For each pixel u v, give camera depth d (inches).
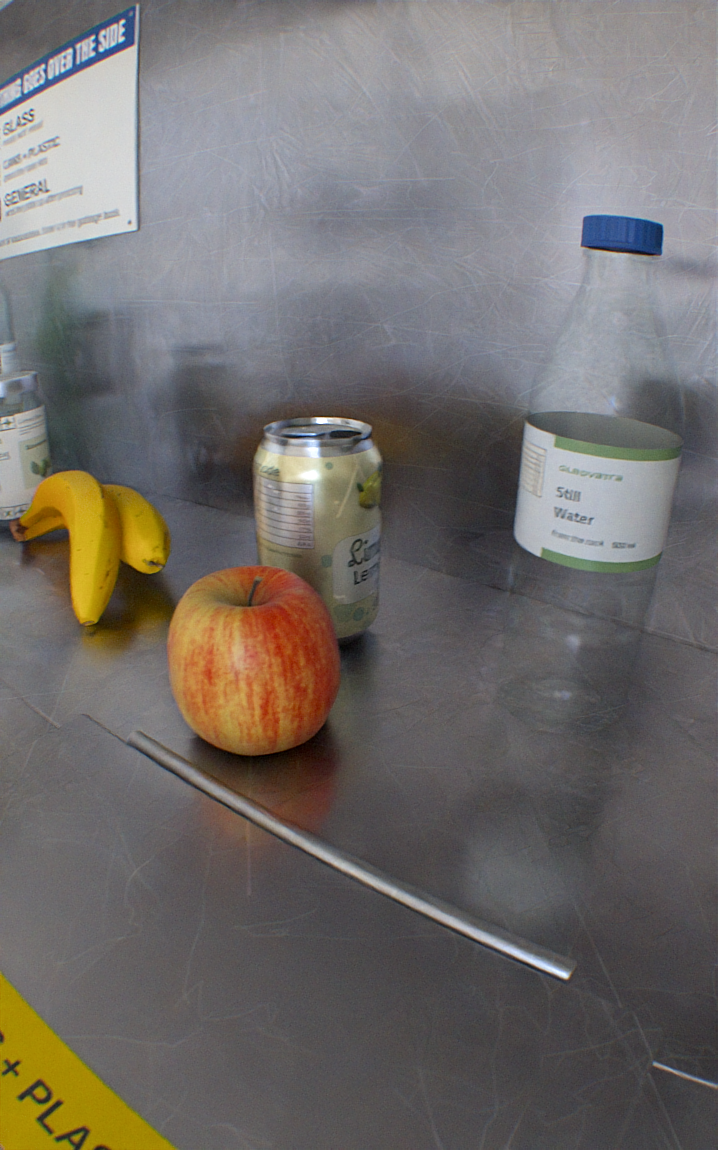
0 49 20.01
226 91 15.38
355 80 13.34
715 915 7.64
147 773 9.99
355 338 16.35
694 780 10.17
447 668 13.38
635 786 10.13
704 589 13.54
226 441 20.39
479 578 16.93
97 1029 5.99
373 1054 5.99
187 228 18.08
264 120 15.16
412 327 15.33
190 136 16.67
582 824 9.42
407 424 16.46
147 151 17.79
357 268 15.51
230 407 19.76
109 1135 4.87
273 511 12.50
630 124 10.61
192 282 18.77
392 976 6.92
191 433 21.21
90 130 18.65
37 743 10.44
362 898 7.99
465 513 16.47
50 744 10.45
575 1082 5.56
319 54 13.49
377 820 9.58
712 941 7.26
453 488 16.40
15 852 8.22
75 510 15.33
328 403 17.61
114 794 9.50
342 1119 5.29
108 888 7.86
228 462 20.68
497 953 7.20
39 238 22.29
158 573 17.22
